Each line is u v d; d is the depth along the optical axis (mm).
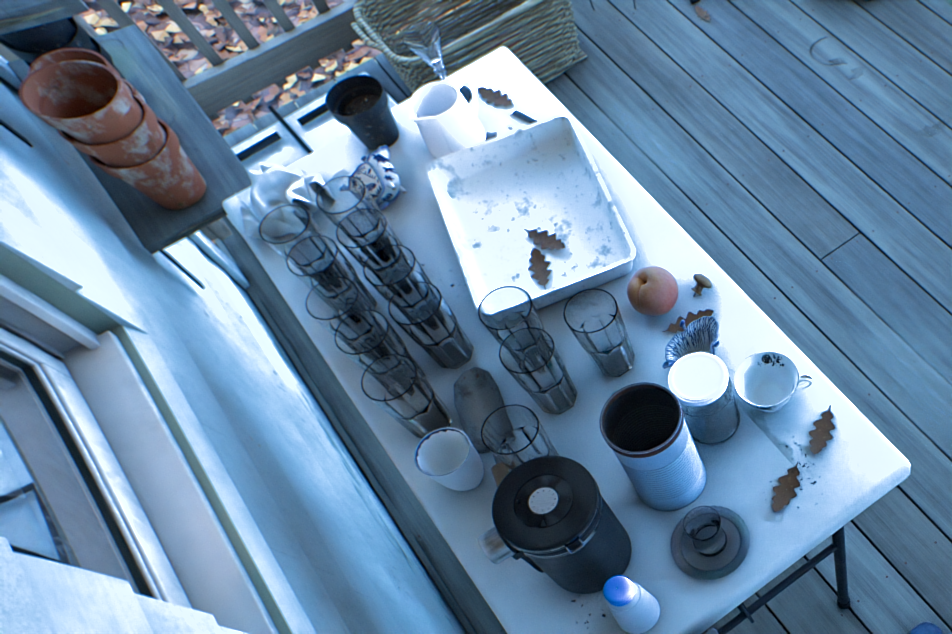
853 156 2477
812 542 1208
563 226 1472
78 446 1203
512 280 1432
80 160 1883
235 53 3783
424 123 1494
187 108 1847
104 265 1477
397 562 1896
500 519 1036
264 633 1127
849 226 2374
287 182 1527
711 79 2652
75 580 782
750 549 1201
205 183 1748
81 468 1180
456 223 1474
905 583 1934
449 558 2054
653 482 1150
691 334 1297
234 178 1755
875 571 1952
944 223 2350
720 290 1394
